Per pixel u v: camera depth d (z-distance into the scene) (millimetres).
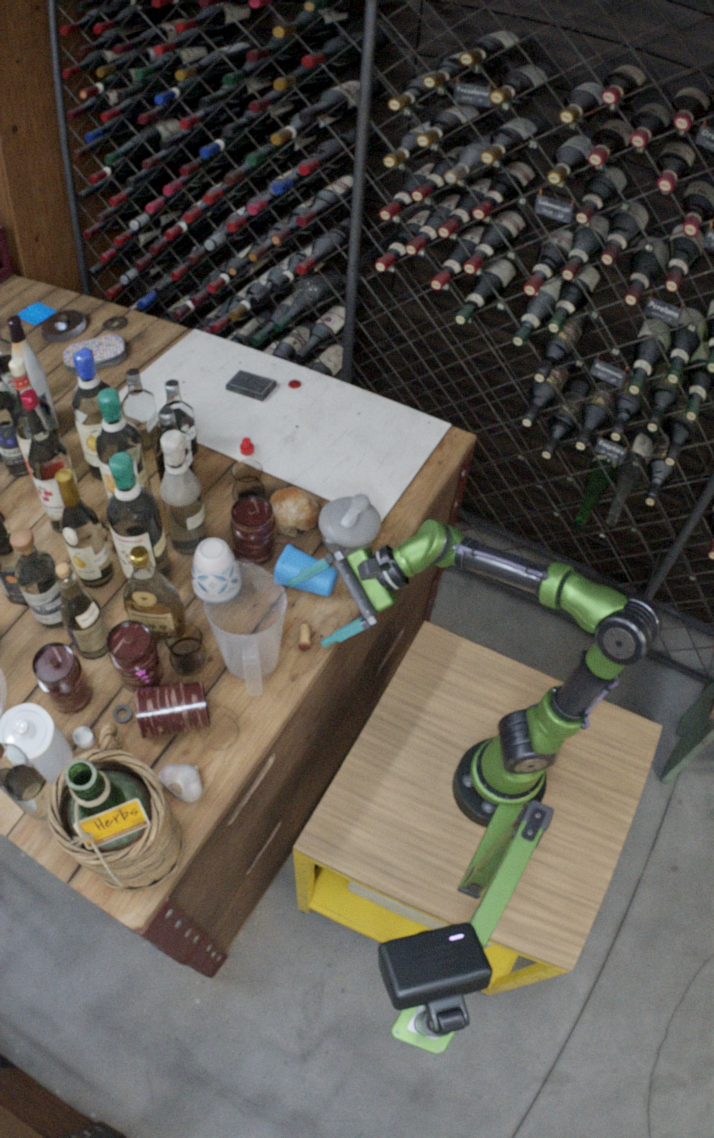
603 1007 1600
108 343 1699
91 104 1666
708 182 1272
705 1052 1488
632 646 885
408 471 1508
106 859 818
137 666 1116
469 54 1120
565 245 1542
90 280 2305
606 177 1348
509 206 1636
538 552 2416
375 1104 1437
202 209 1774
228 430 1555
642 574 2295
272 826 1453
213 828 1064
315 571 1117
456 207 1511
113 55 1590
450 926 616
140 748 1120
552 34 1233
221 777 1102
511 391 2062
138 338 1761
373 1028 1570
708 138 1062
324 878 1679
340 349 2143
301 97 1507
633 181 1420
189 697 1098
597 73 1258
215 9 1336
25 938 1628
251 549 1308
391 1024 1578
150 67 1463
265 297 1888
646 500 1708
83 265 2157
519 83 1199
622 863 1861
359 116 1373
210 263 2020
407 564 1075
